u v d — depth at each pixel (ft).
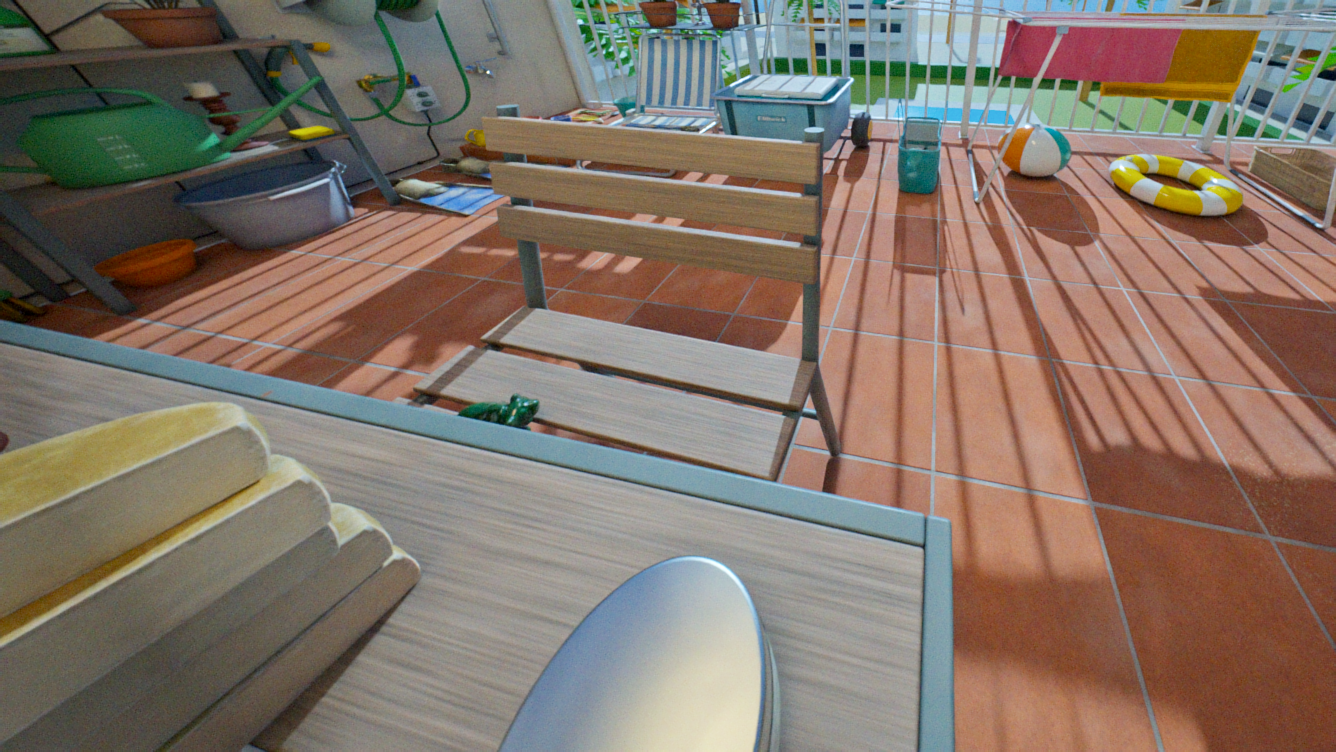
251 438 0.400
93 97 3.330
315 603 0.440
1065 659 1.533
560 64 7.428
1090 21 4.185
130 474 0.353
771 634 0.476
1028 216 4.476
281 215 3.840
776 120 4.976
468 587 0.512
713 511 0.586
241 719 0.400
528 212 1.619
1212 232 4.199
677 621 0.399
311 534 0.404
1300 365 2.728
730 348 1.593
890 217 4.445
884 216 4.464
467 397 1.397
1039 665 1.519
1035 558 1.803
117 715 0.343
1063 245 3.978
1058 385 2.587
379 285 3.416
